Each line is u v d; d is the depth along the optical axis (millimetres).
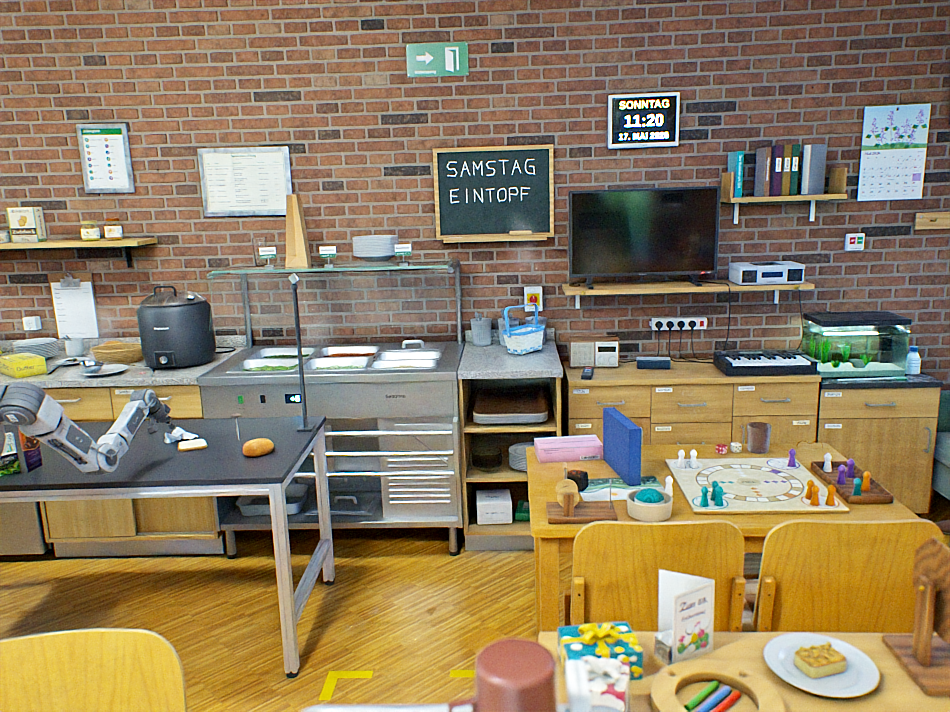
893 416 3740
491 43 3828
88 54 3919
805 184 3767
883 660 1509
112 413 3601
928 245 3957
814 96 3827
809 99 3828
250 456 2860
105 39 3901
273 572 3608
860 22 3749
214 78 3919
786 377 3692
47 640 1525
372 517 3727
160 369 3704
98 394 3583
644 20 3782
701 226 3809
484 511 3733
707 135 3881
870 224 3948
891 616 1997
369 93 3901
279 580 2747
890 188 3896
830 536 1912
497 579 3475
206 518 3751
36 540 3774
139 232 4100
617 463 2623
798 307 4049
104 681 1536
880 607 1983
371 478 4193
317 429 3191
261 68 3896
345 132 3946
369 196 4011
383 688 2753
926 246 3958
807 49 3780
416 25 3824
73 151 4021
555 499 2450
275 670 2878
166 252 4116
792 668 1477
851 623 1999
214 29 3866
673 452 2838
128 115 3971
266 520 3735
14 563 3800
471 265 4067
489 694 841
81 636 1530
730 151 3896
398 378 3486
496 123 3911
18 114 3993
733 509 2311
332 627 3142
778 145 3710
